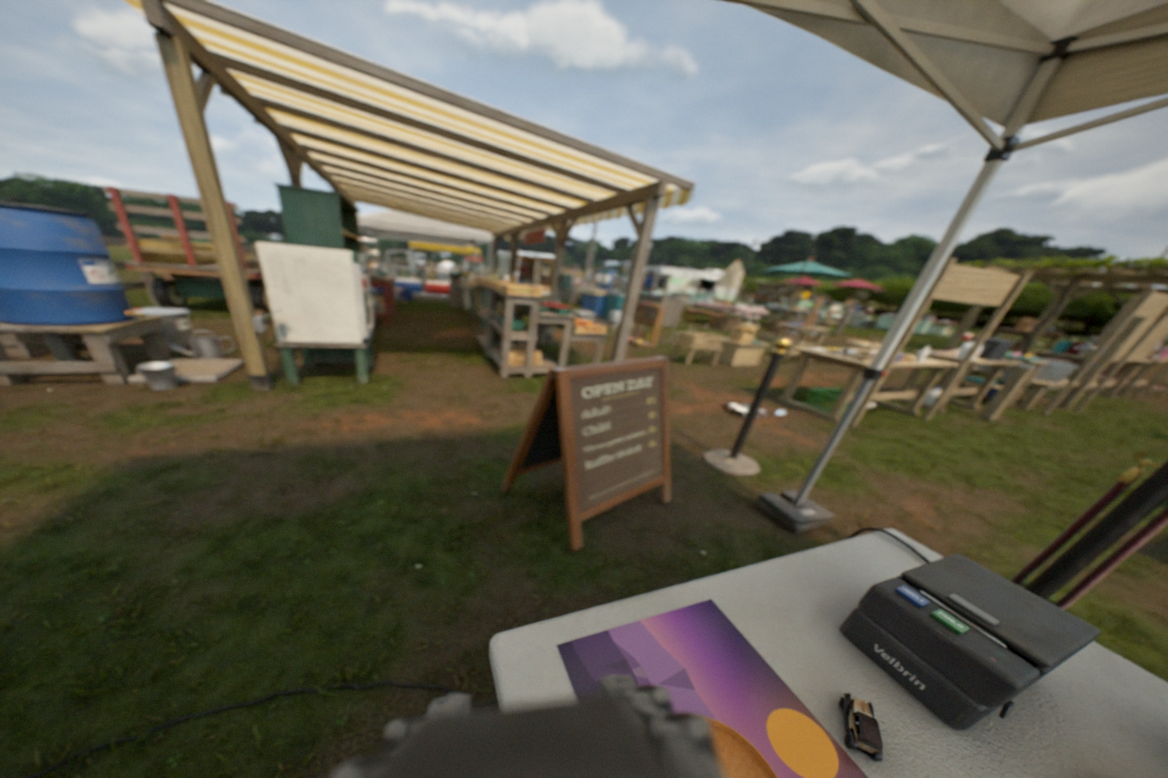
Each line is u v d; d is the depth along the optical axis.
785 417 3.187
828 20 0.777
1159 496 0.931
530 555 1.366
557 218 4.880
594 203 3.884
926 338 13.132
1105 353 4.200
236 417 2.221
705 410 3.168
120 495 1.471
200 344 3.149
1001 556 1.620
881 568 0.610
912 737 0.374
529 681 0.392
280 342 2.711
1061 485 2.370
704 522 1.656
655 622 0.473
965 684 0.369
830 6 0.741
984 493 2.176
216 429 2.057
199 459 1.762
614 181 3.302
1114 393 5.738
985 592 0.437
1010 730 0.389
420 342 4.725
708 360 5.367
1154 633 1.286
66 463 1.637
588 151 2.586
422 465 1.896
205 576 1.154
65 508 1.376
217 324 4.623
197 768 0.734
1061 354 4.854
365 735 0.809
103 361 2.445
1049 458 2.829
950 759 0.359
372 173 4.870
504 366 3.462
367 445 2.042
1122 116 0.900
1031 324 8.979
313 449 1.948
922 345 10.579
